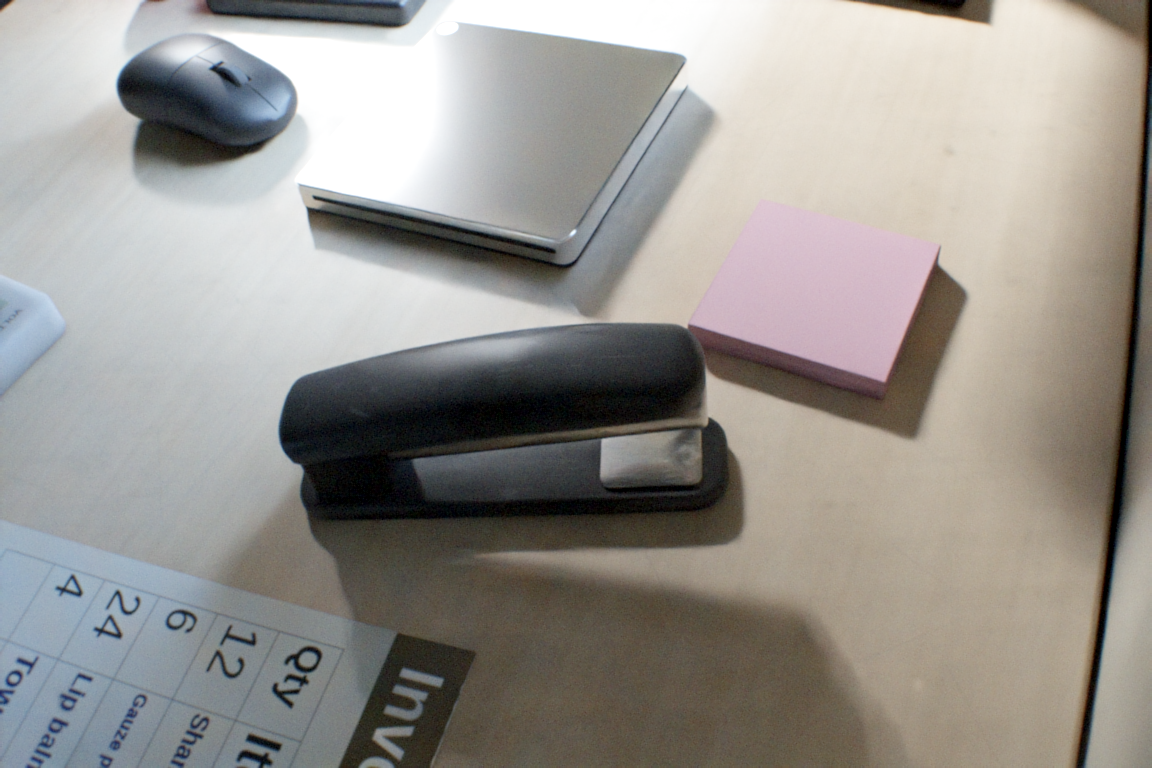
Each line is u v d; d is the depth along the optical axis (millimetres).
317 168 483
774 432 379
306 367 425
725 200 461
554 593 348
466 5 593
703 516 360
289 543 372
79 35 637
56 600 364
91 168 537
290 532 375
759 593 339
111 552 377
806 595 336
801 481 364
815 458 370
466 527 368
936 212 442
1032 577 330
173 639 350
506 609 346
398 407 337
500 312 432
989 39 520
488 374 334
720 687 320
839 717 309
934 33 528
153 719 331
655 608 340
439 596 351
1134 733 245
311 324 441
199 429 411
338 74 563
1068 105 480
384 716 324
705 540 354
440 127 491
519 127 484
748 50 533
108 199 517
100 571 371
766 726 310
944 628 323
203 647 347
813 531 351
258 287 460
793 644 326
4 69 624
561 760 311
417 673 333
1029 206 439
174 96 514
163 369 434
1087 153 457
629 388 323
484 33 541
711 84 517
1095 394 373
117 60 608
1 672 347
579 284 437
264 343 437
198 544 375
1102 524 339
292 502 383
